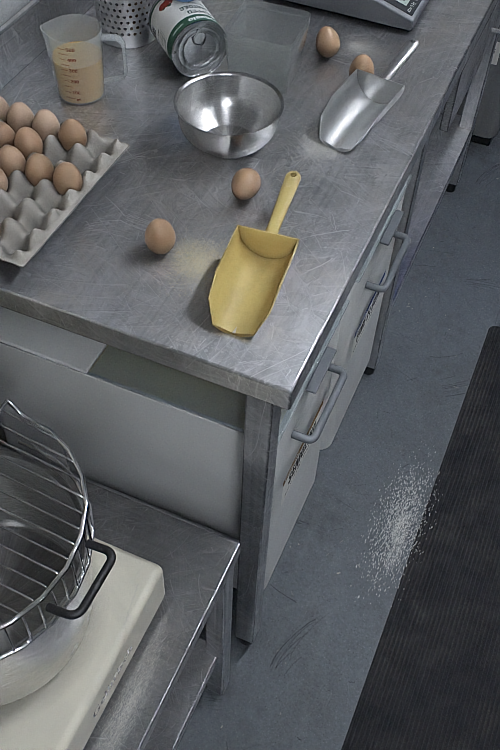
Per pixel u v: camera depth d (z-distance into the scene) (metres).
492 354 2.332
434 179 2.417
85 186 1.294
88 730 1.111
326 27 1.540
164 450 1.481
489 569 1.934
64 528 1.171
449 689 1.764
